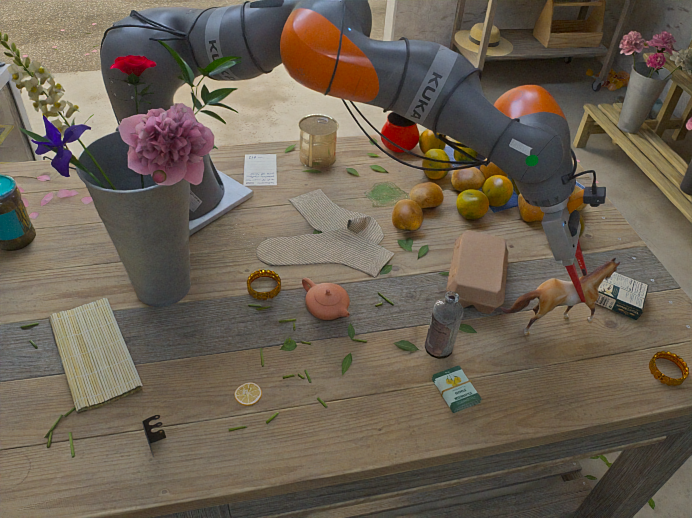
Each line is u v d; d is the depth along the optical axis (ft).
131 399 3.496
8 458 3.179
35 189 4.846
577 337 4.037
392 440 3.406
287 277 4.290
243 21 3.423
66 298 4.025
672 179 9.284
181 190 3.444
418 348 3.896
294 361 3.765
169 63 3.820
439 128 3.337
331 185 5.103
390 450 3.360
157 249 3.601
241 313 4.024
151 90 3.832
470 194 4.784
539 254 4.622
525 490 5.690
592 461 6.588
